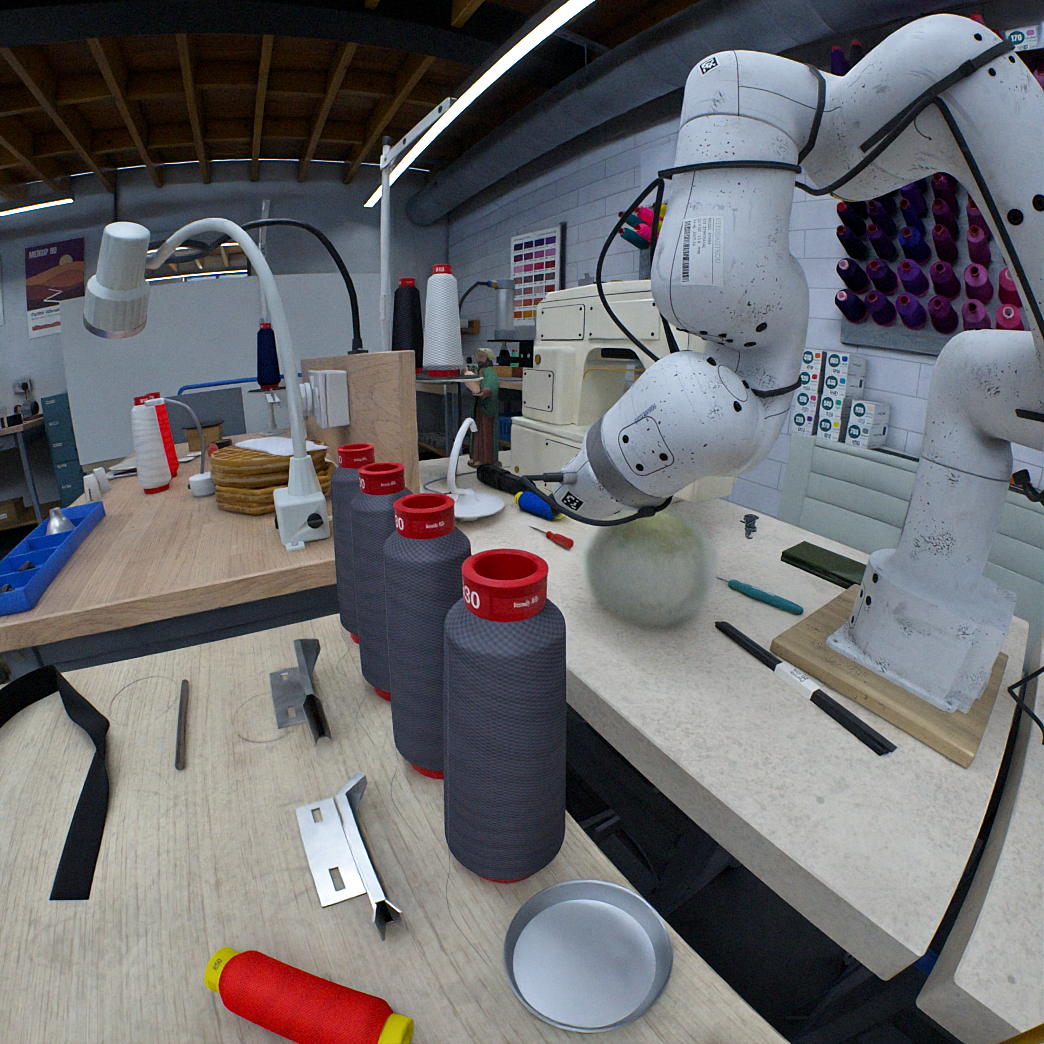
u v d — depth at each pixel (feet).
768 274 0.735
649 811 2.038
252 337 5.264
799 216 4.208
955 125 0.353
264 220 1.598
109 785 0.680
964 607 0.844
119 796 0.664
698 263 0.738
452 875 0.643
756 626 1.348
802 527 4.558
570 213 7.578
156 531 1.663
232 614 1.492
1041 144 0.293
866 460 3.797
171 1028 0.317
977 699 0.846
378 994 0.441
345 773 0.832
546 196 8.031
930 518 0.912
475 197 10.336
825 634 1.203
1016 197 0.359
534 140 6.407
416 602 0.690
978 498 0.800
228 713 0.948
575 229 7.580
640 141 5.782
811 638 1.189
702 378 0.819
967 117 0.339
